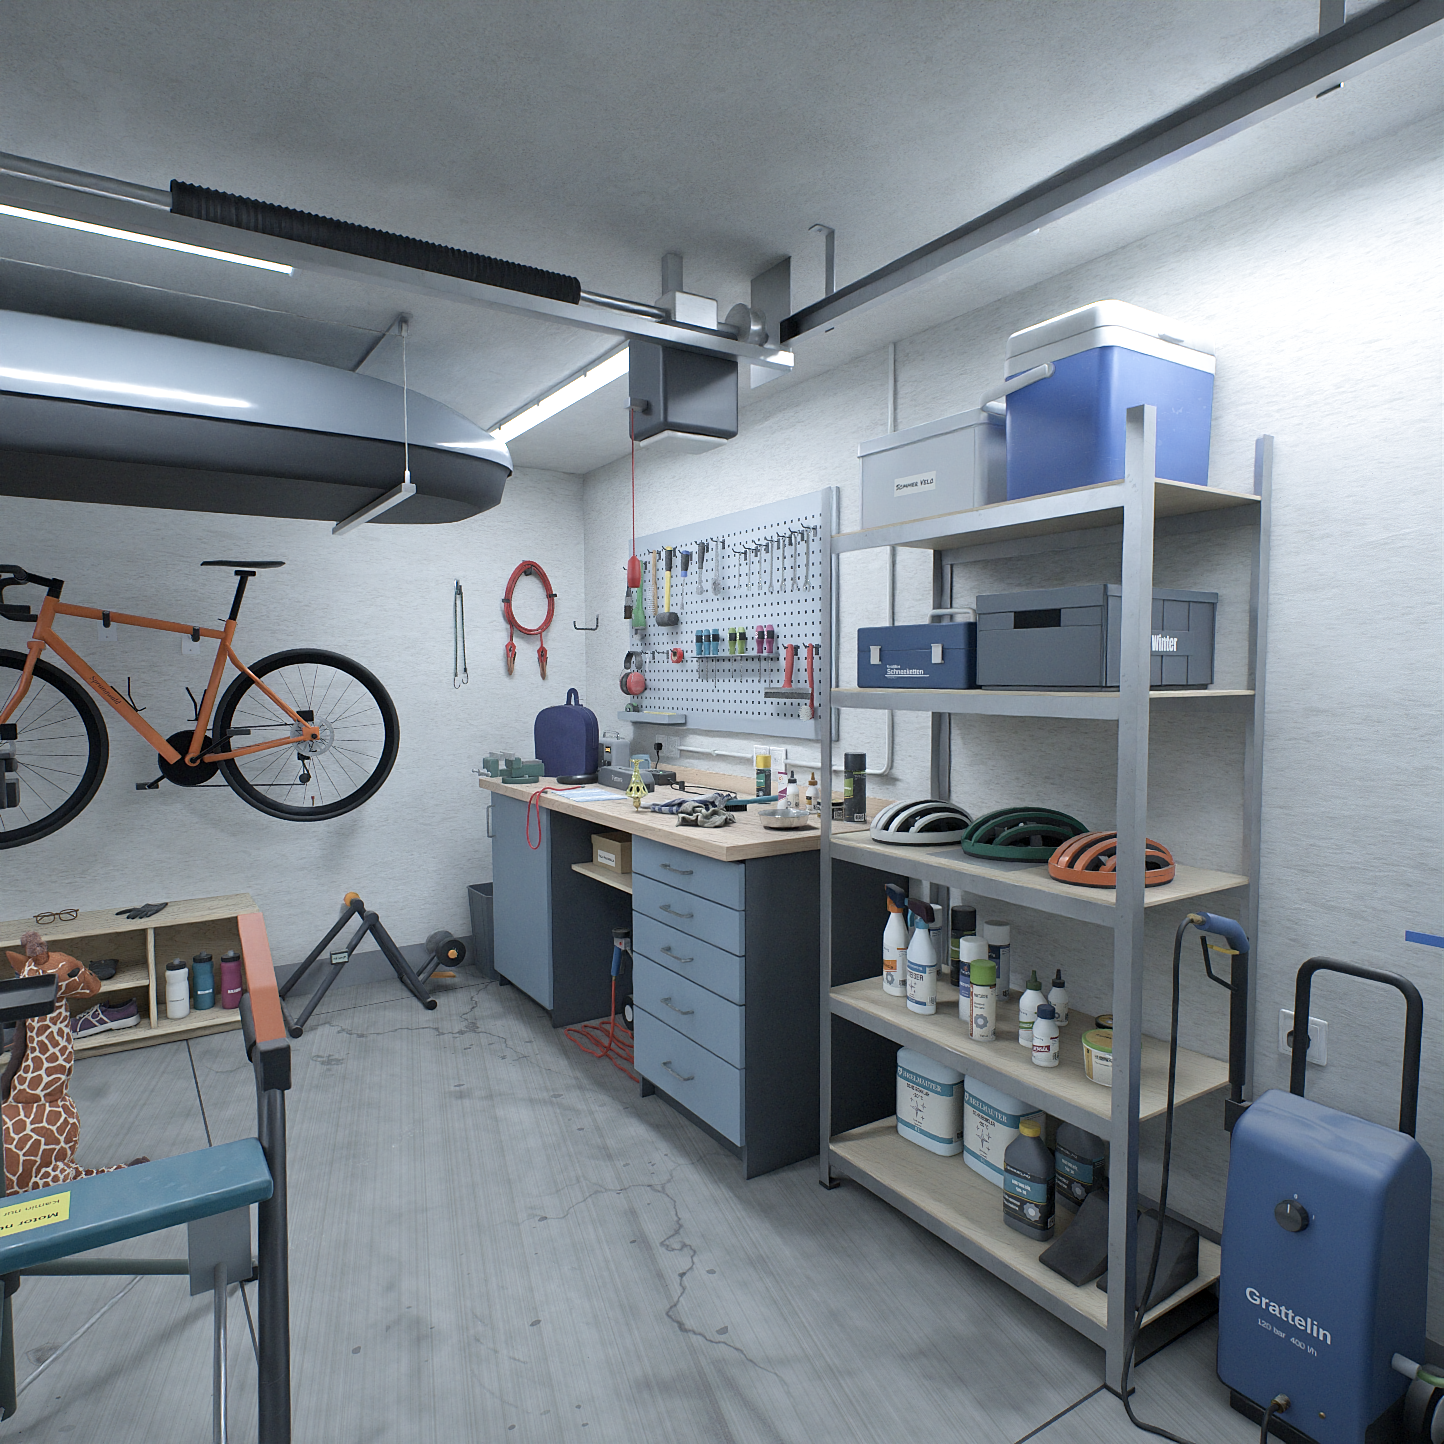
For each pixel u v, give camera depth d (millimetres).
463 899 4321
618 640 4284
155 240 1960
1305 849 1851
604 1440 1660
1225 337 1944
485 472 2838
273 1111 925
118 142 1698
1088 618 1771
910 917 2323
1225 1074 1928
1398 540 1699
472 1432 1679
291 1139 2736
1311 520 1819
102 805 3550
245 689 3551
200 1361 1857
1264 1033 1930
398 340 2705
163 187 1854
